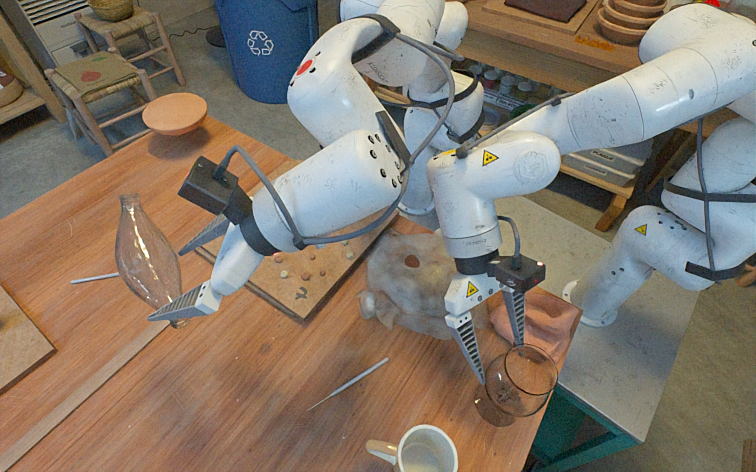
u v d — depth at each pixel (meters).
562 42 1.461
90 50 2.452
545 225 1.097
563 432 1.127
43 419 0.625
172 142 1.064
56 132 2.280
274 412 0.642
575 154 1.804
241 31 2.140
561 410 1.164
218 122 1.123
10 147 2.191
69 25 2.303
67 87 1.820
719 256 0.632
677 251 0.677
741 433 1.337
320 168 0.340
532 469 1.193
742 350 1.522
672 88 0.434
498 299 0.780
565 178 2.110
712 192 0.607
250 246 0.397
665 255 0.690
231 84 2.626
